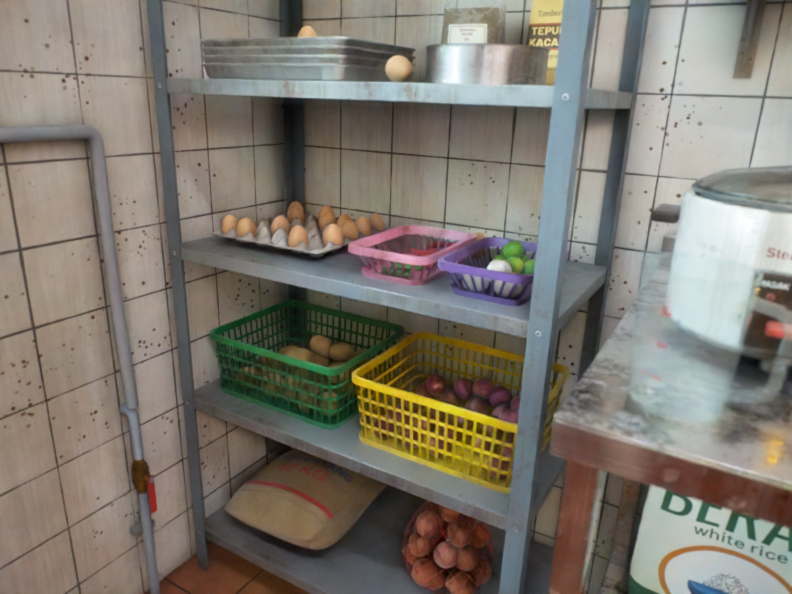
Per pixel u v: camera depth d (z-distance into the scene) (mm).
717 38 1052
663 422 599
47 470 1191
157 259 1325
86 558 1310
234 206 1494
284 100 1516
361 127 1465
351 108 1466
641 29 1102
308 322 1722
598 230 1242
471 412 1071
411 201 1448
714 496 544
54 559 1242
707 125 1094
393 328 1473
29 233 1074
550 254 869
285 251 1275
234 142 1454
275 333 1589
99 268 1207
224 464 1643
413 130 1397
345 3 1400
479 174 1343
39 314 1118
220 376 1565
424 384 1397
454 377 1517
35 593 1219
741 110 1062
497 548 1482
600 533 1422
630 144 1169
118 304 1224
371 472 1167
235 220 1304
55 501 1219
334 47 1038
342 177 1532
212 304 1492
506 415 1229
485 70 910
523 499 1002
